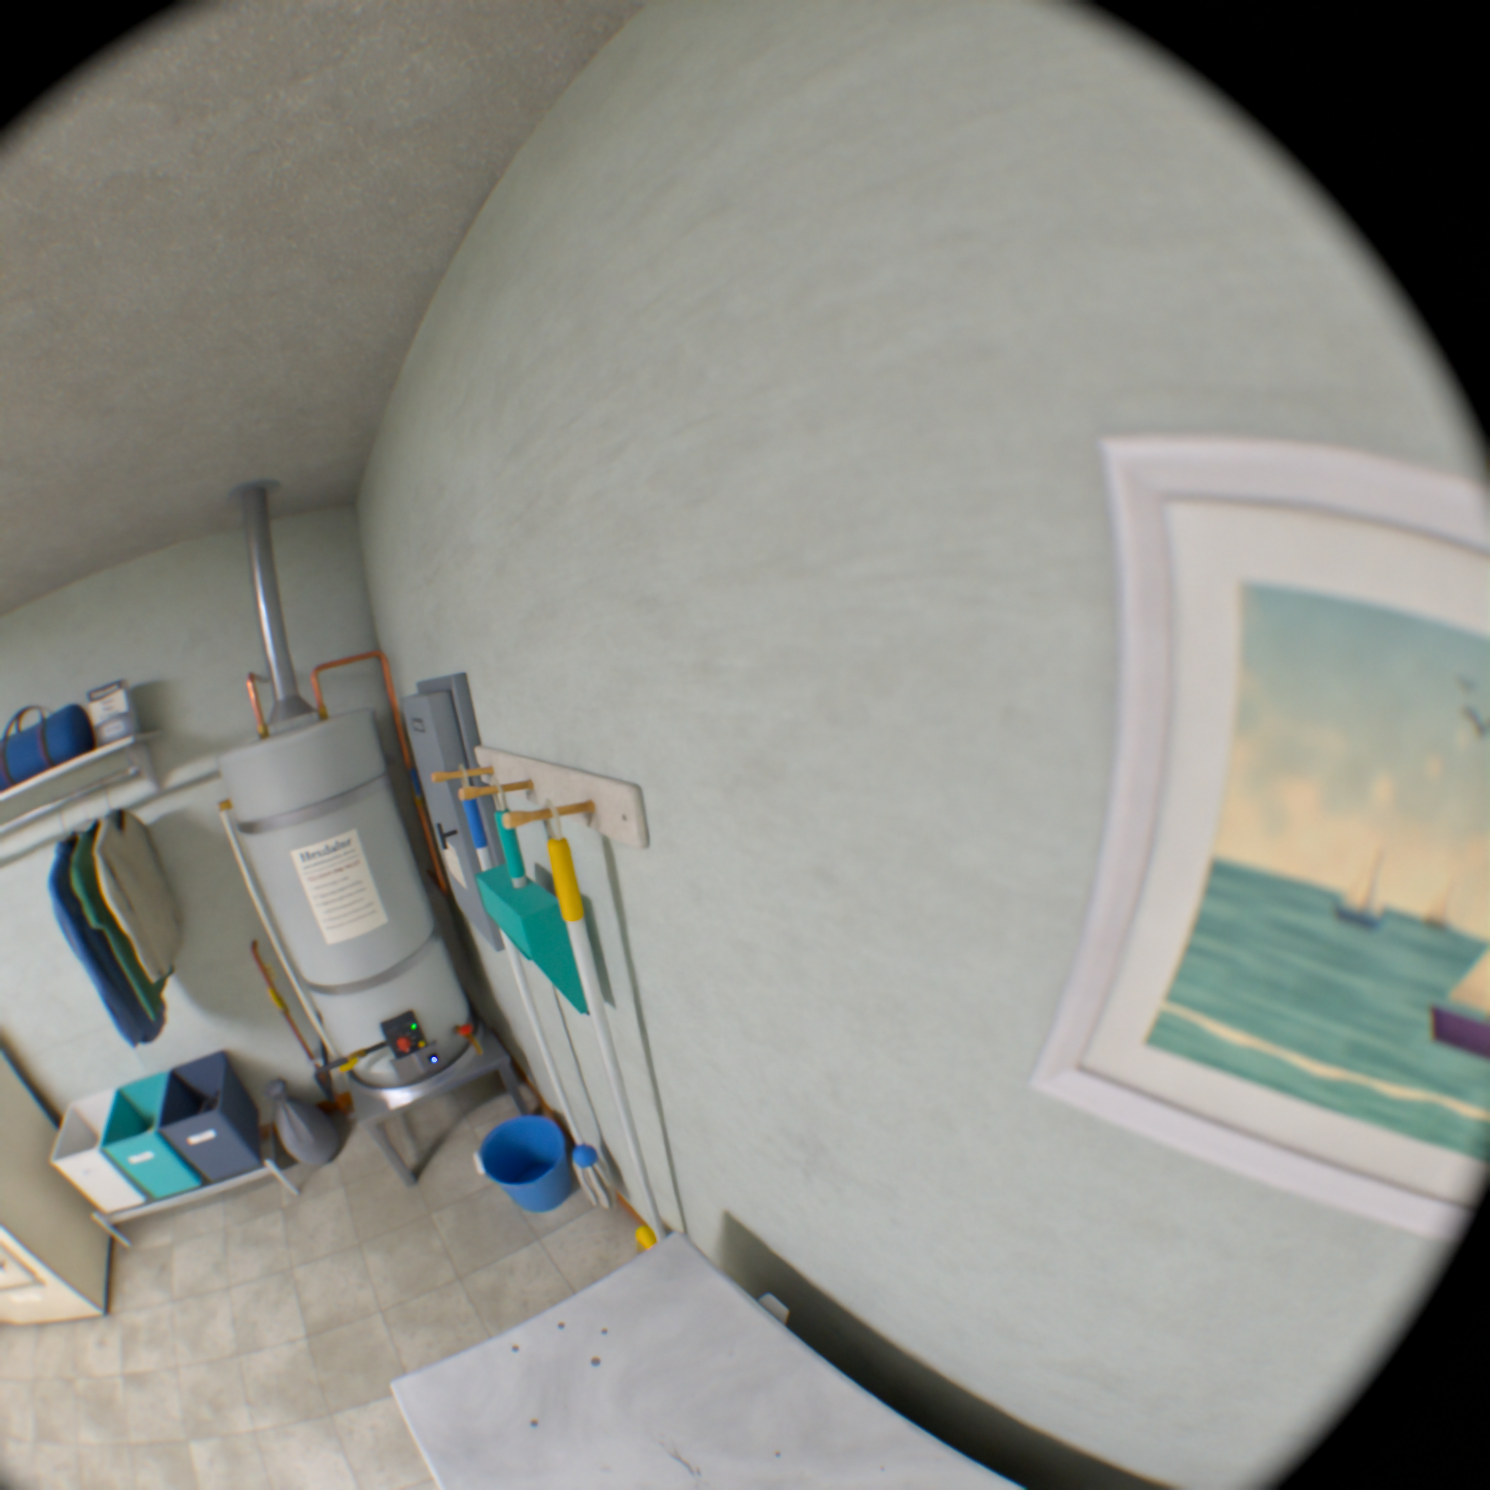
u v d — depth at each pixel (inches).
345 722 50.56
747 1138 23.56
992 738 9.31
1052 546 6.84
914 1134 13.91
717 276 9.41
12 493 16.68
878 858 12.86
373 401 35.59
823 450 9.96
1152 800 6.26
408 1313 40.99
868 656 11.27
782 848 15.83
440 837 39.72
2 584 26.66
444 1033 63.34
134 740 42.08
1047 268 3.85
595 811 24.30
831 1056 16.56
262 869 49.59
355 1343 35.51
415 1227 53.97
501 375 19.86
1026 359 5.39
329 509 59.50
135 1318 26.65
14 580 28.03
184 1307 32.36
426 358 26.81
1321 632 2.76
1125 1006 7.39
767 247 7.88
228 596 54.37
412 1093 59.80
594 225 11.27
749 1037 20.59
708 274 9.57
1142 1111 6.78
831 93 3.43
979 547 8.09
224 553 52.36
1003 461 6.87
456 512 29.44
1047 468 6.23
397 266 18.61
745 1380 15.81
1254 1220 3.57
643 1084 33.36
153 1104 53.93
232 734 58.95
